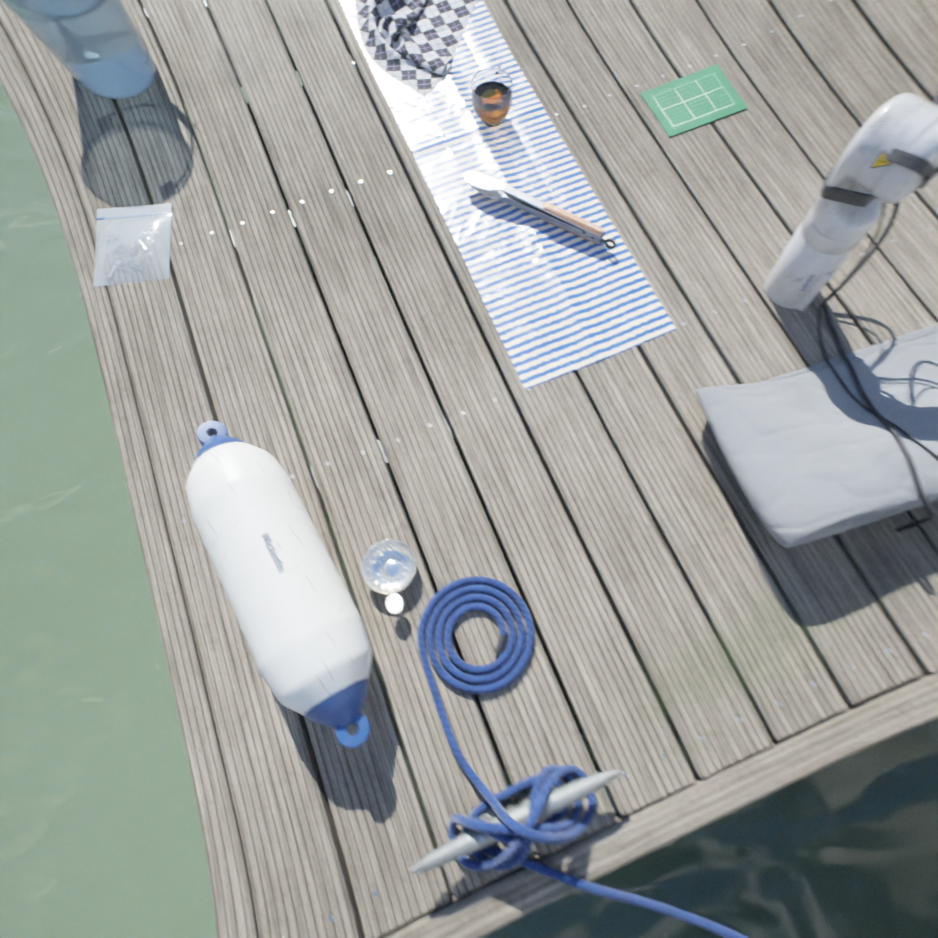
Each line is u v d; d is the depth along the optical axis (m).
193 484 0.847
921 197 1.149
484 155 1.204
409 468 0.989
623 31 1.309
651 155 1.197
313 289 1.109
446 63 1.272
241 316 1.094
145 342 1.078
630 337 1.062
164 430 1.020
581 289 1.097
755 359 1.042
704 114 1.225
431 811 0.822
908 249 1.109
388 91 1.268
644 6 1.330
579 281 1.103
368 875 0.800
